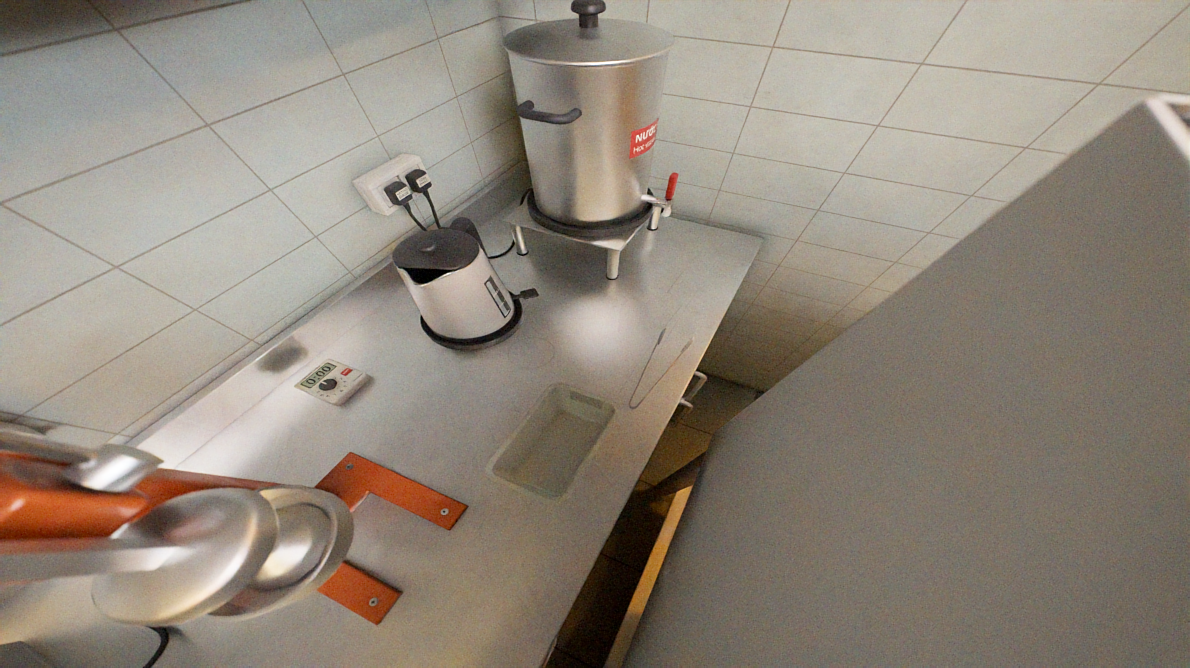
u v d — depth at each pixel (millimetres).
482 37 701
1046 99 533
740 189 830
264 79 464
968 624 115
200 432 580
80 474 215
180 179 442
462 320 631
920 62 549
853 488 203
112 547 214
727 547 338
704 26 607
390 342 713
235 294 549
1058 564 101
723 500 420
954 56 530
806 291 1016
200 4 392
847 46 563
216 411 586
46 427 444
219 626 456
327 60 511
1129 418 101
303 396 645
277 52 463
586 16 492
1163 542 84
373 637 449
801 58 596
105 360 461
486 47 719
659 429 606
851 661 149
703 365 1596
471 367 679
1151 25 447
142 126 398
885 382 224
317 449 588
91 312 431
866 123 638
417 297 594
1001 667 101
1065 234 152
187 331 520
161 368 514
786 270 979
